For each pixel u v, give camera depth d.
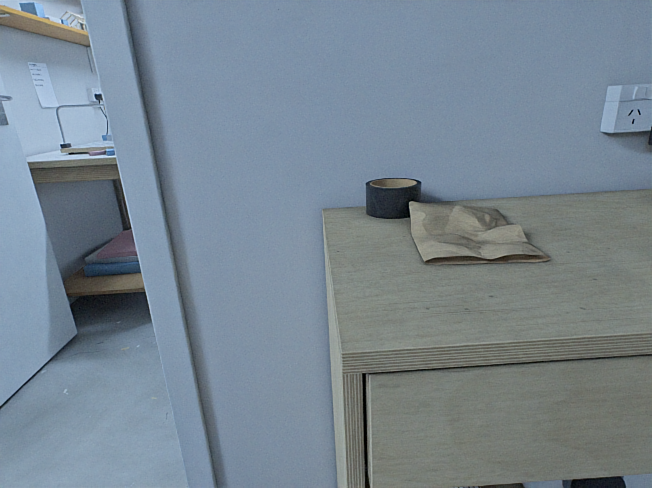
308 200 0.727
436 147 0.706
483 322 0.337
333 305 0.419
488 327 0.330
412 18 0.638
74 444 1.257
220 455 0.912
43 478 1.147
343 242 0.543
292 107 0.674
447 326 0.334
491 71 0.669
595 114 0.699
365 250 0.510
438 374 0.322
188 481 0.915
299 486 0.953
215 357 0.827
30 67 1.996
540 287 0.391
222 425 0.885
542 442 0.350
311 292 0.788
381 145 0.701
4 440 1.289
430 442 0.345
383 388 0.324
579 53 0.665
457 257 0.469
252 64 0.650
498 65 0.666
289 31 0.637
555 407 0.338
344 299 0.389
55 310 1.725
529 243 0.485
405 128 0.693
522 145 0.711
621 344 0.316
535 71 0.672
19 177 1.563
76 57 2.402
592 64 0.672
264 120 0.679
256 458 0.919
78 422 1.345
